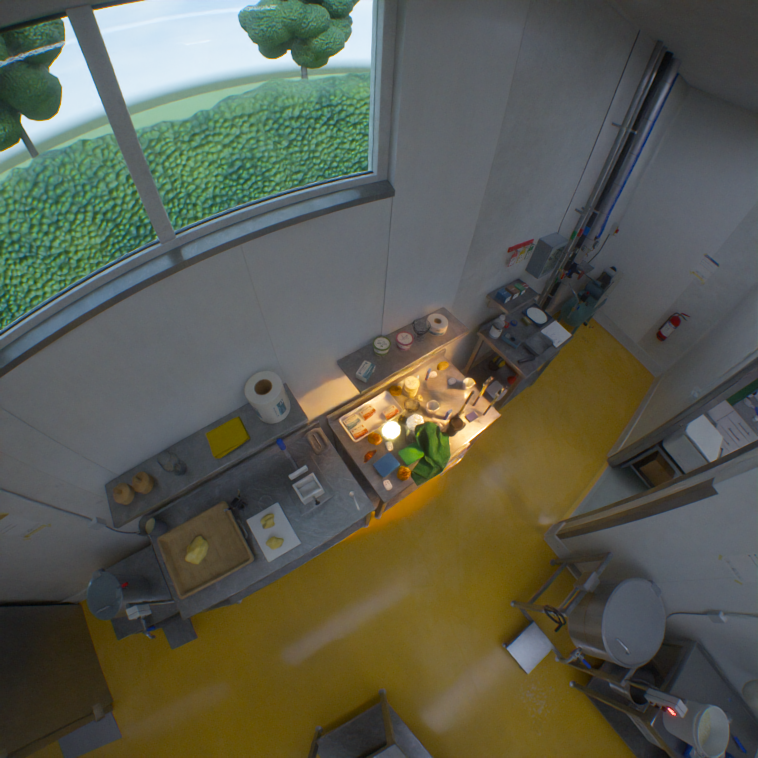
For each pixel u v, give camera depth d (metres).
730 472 0.853
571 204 1.898
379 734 1.360
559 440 2.876
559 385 3.257
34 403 0.706
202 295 0.906
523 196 1.496
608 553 1.580
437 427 1.902
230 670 1.718
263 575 1.472
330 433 2.328
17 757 0.626
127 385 0.940
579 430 2.937
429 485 2.644
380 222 1.120
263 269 0.982
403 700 1.651
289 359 1.420
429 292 1.700
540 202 1.641
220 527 1.583
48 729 0.853
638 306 3.242
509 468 2.723
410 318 1.790
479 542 2.357
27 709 0.834
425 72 0.698
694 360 2.370
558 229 2.083
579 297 3.278
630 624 1.162
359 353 1.685
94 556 1.533
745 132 1.305
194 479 1.235
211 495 1.704
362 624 1.998
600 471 2.671
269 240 0.912
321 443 1.860
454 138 0.967
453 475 2.694
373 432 1.967
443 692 1.676
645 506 1.345
